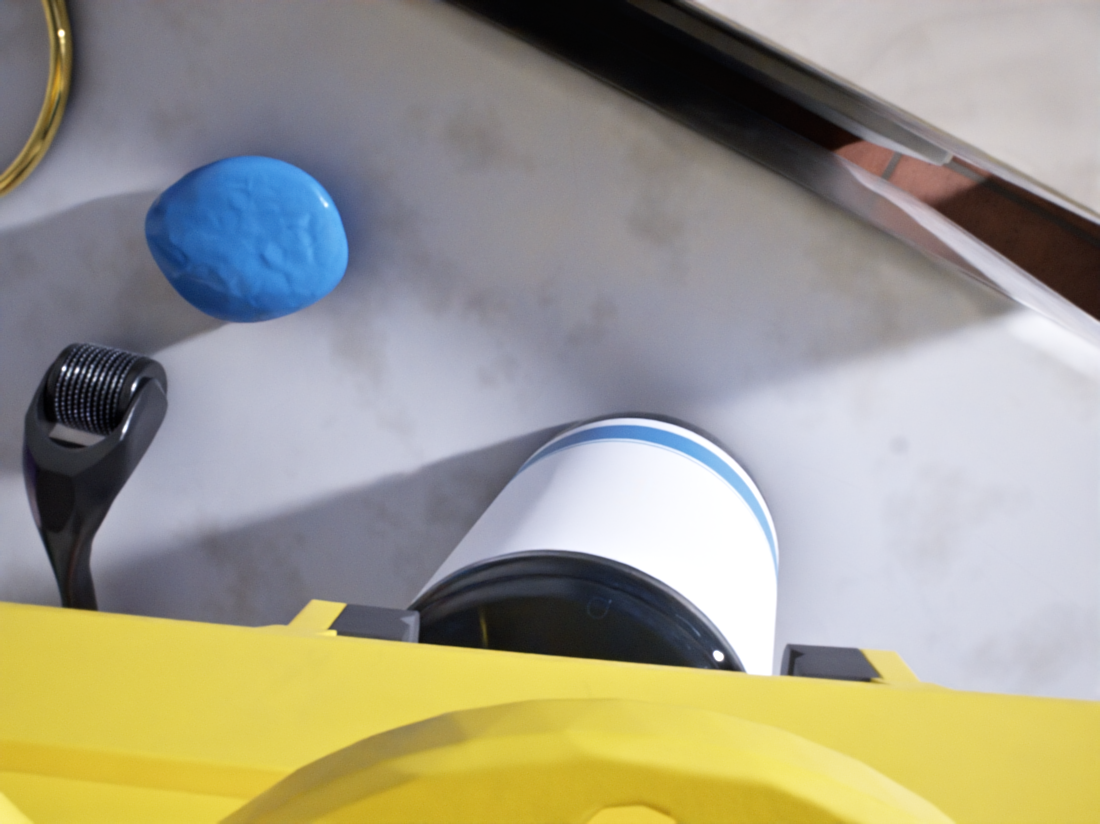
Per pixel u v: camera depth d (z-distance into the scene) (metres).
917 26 0.216
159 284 0.287
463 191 0.269
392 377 0.280
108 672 0.109
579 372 0.272
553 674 0.118
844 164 0.772
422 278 0.274
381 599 0.292
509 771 0.063
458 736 0.065
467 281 0.273
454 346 0.276
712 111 0.447
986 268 0.343
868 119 0.488
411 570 0.289
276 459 0.290
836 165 0.627
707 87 0.994
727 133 0.328
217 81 0.274
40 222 0.290
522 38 0.273
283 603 0.297
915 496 0.263
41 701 0.101
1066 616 0.262
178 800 0.091
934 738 0.108
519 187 0.266
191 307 0.287
